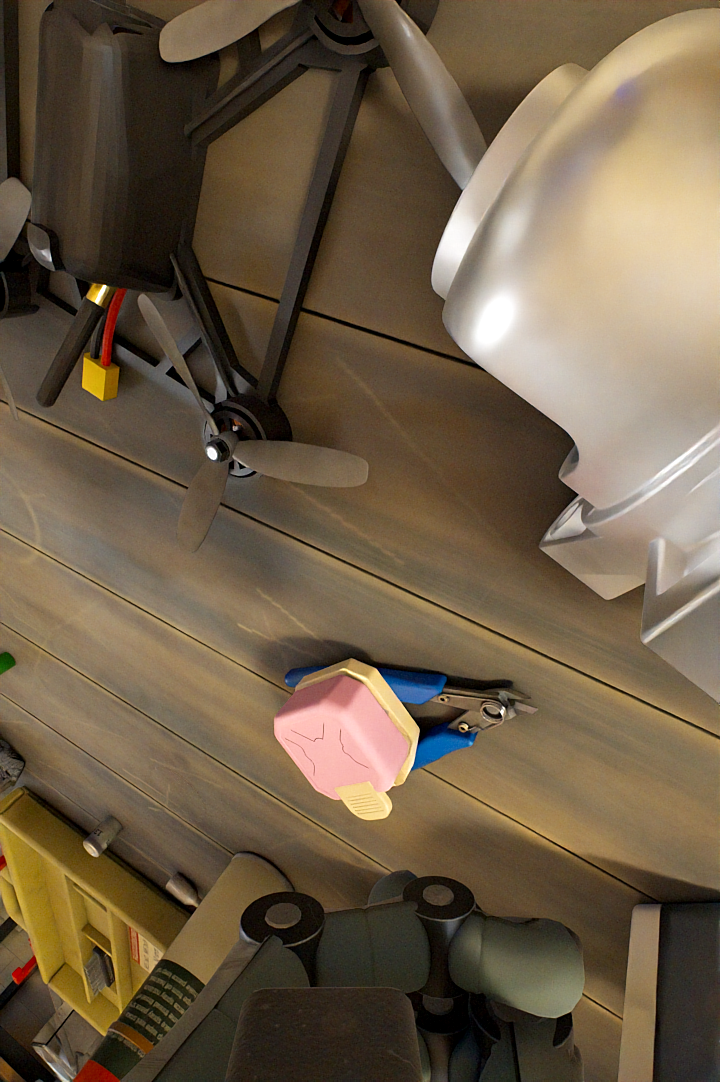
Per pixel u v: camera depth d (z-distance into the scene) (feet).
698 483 0.316
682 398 0.304
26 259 0.851
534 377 0.345
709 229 0.276
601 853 0.867
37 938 2.378
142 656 1.237
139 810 1.591
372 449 0.750
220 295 0.757
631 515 0.361
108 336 0.834
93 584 1.205
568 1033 0.314
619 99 0.284
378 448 0.745
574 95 0.307
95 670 1.363
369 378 0.708
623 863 0.855
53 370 0.763
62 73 0.562
